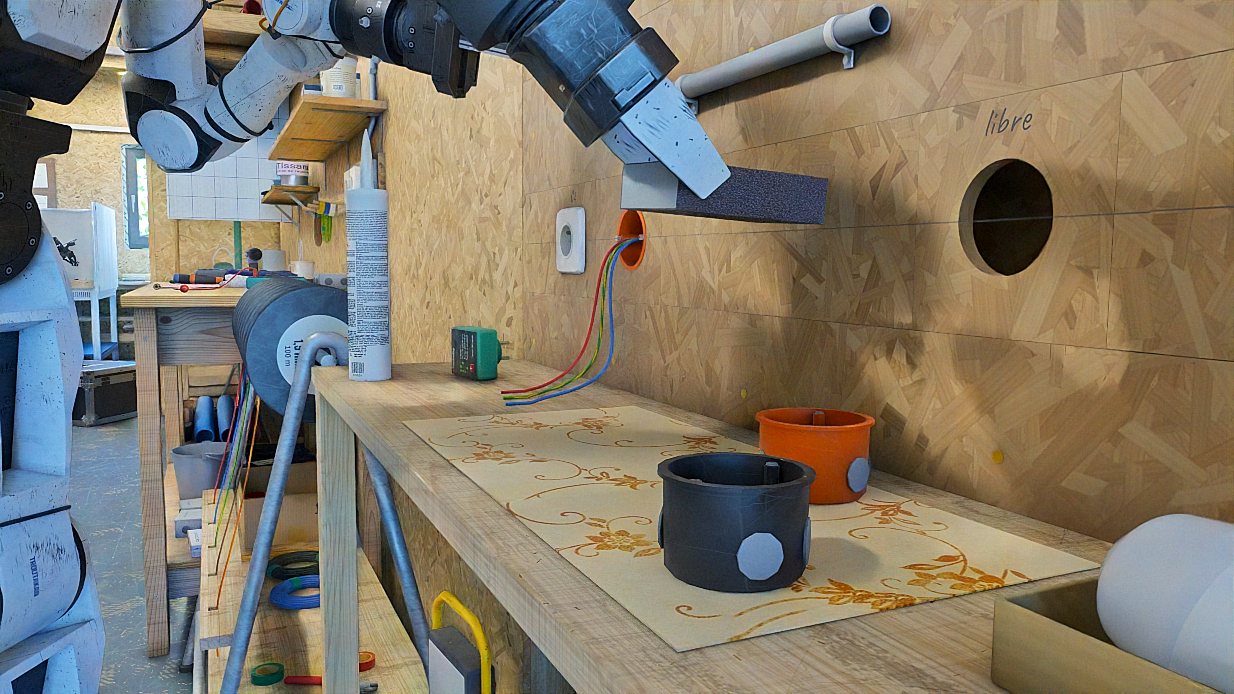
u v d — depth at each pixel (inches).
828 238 25.98
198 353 84.68
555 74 18.15
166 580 83.01
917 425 22.94
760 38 28.81
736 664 12.37
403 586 52.63
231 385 197.54
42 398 34.31
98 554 111.43
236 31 131.18
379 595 73.11
